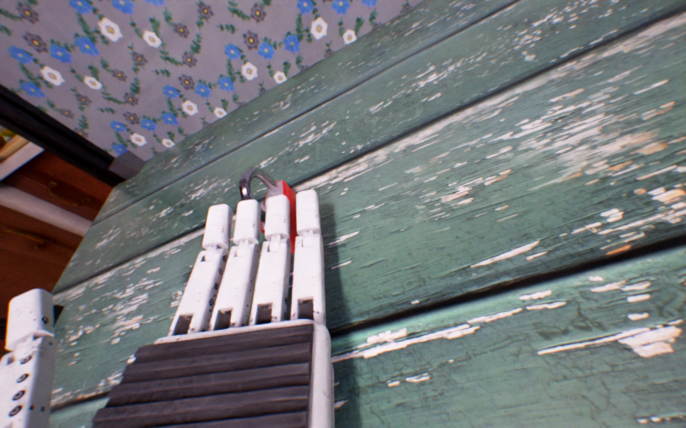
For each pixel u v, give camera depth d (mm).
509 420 117
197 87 442
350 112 309
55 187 816
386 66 332
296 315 114
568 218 150
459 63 271
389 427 133
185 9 360
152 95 442
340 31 407
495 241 160
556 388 116
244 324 123
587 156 165
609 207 144
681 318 111
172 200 386
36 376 108
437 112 245
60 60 386
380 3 386
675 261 122
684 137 147
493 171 187
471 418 122
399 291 169
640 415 102
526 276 144
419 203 199
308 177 276
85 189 847
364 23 403
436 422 127
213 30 383
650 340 112
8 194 782
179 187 400
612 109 174
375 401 142
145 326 257
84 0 339
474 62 262
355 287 184
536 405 115
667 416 99
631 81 179
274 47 411
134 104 449
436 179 204
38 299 134
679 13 192
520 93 215
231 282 132
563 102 193
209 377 87
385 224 202
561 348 122
